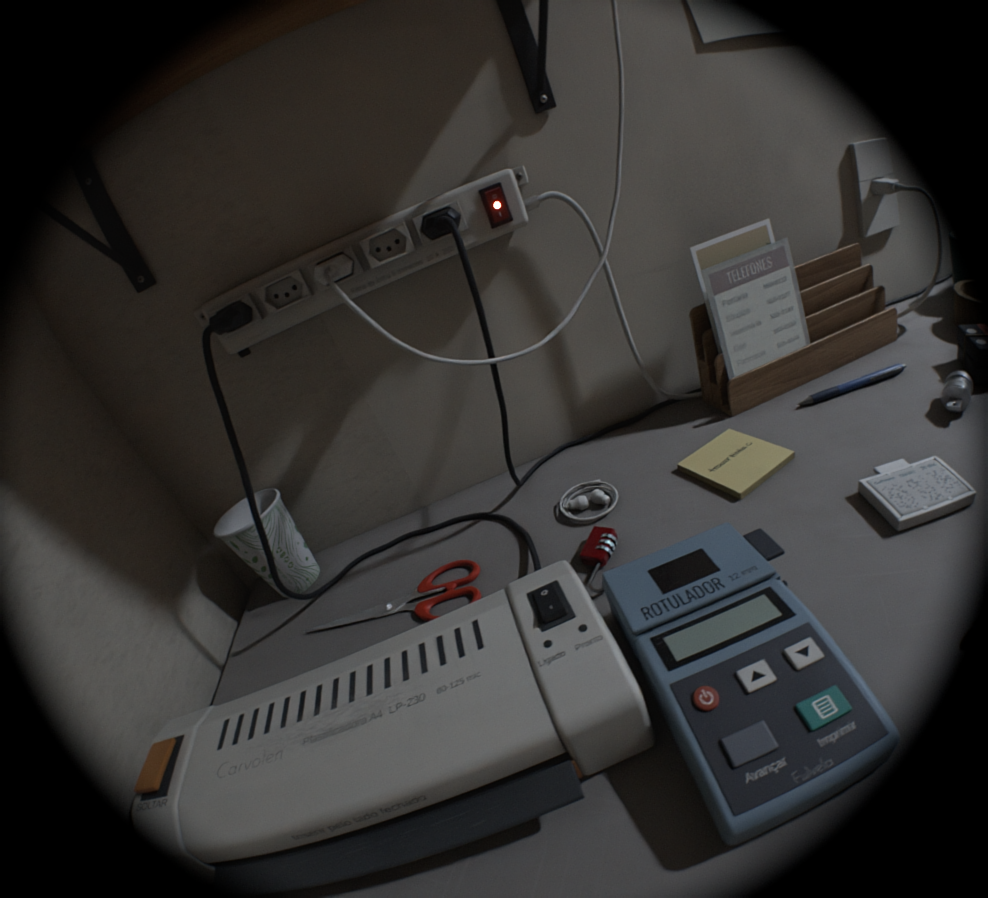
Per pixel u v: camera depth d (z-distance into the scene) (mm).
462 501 542
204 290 414
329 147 383
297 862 225
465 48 365
